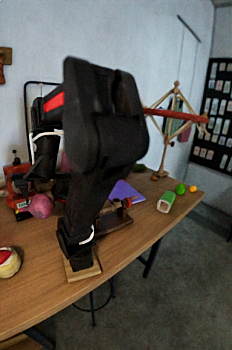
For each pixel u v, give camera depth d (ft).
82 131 0.403
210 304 2.968
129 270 3.933
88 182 0.537
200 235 5.386
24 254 1.228
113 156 0.464
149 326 2.578
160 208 2.110
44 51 1.995
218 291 3.280
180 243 4.988
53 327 2.355
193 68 5.060
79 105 0.389
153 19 3.023
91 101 0.412
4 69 1.741
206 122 2.347
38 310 0.820
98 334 2.369
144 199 2.327
